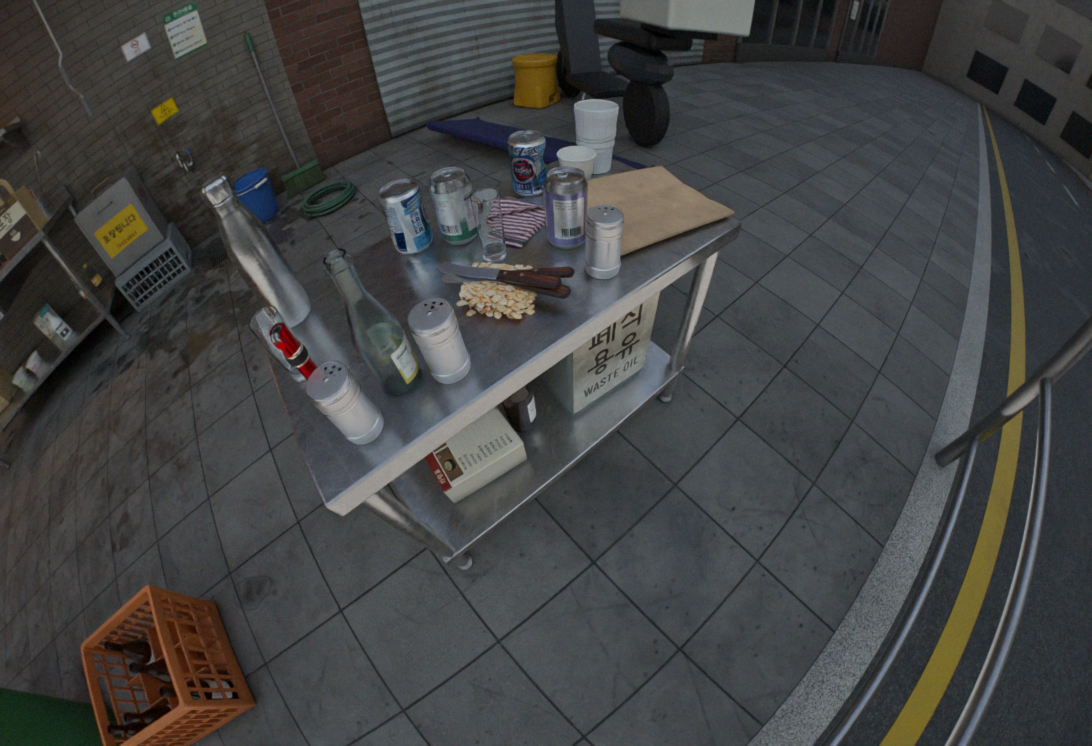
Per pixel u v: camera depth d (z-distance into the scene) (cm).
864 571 84.8
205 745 54.6
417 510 84.3
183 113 137.3
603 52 309.2
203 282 167.4
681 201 70.0
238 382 126.2
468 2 207.4
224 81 144.1
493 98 279.9
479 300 54.3
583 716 71.2
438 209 57.7
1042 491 42.7
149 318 155.0
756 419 113.6
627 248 60.2
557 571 91.2
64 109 75.5
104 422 115.2
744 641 78.8
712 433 111.5
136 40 86.6
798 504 97.7
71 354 145.5
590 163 67.9
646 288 57.9
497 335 52.0
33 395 126.5
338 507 40.2
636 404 99.2
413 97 238.6
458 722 69.9
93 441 109.1
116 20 70.0
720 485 102.4
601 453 109.1
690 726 68.3
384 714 69.7
